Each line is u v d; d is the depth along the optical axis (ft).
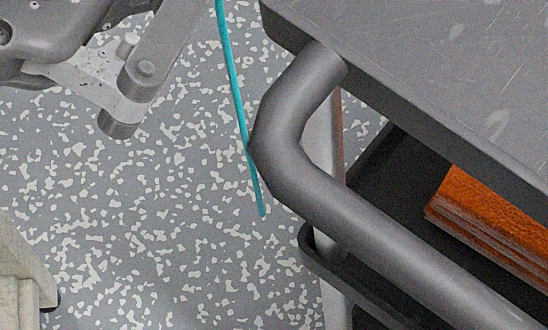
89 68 1.224
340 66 1.978
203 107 5.208
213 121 5.183
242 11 5.360
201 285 4.932
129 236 5.025
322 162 2.603
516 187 1.918
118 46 1.248
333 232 1.883
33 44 1.190
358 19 2.098
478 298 1.813
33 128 5.224
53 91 5.280
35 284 4.554
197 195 5.070
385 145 3.290
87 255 5.007
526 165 1.985
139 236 5.022
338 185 1.900
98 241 5.025
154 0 1.373
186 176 5.102
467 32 2.076
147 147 5.159
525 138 2.002
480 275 3.185
